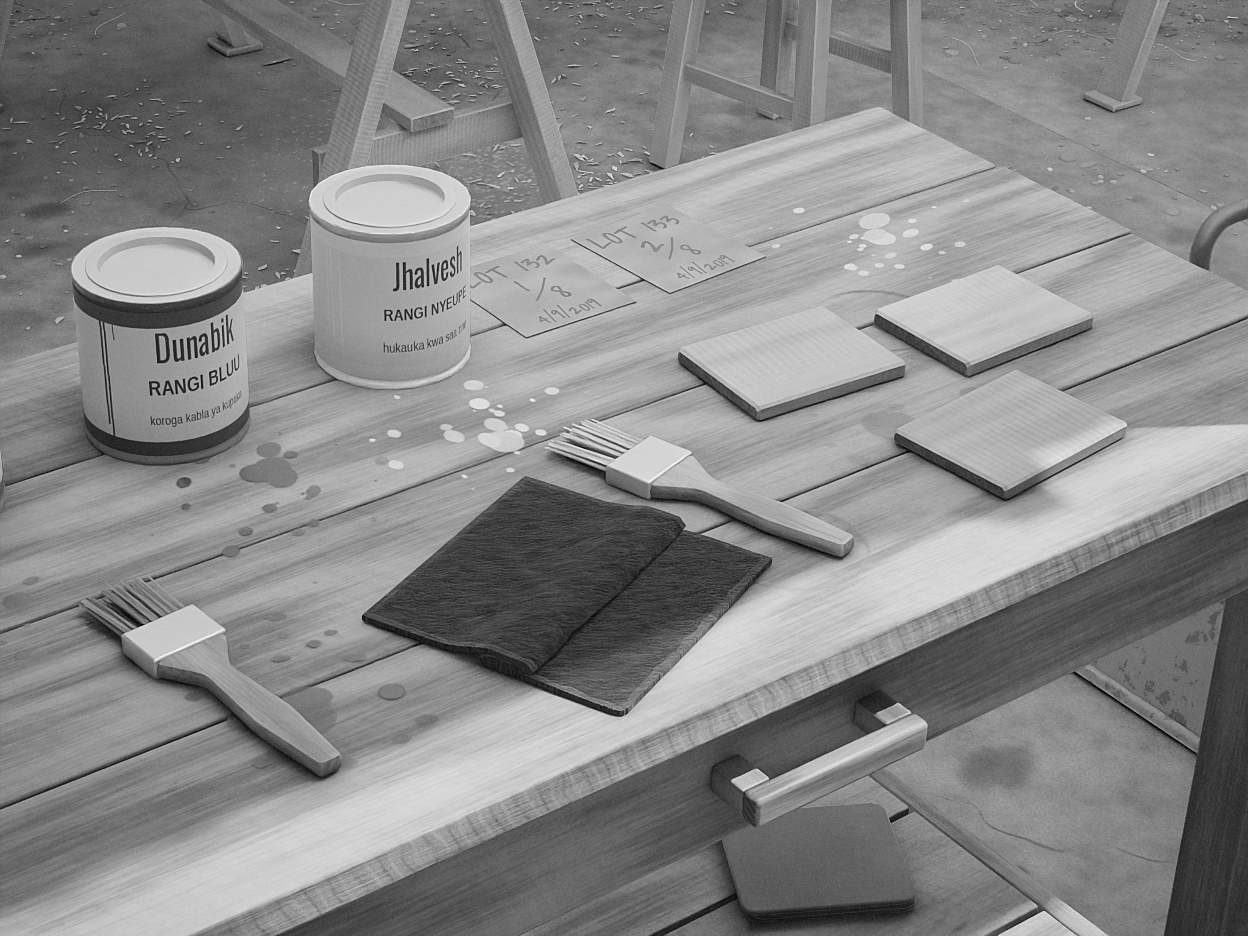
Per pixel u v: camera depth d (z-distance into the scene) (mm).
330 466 1688
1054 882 2576
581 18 4539
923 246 1993
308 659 1503
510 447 1716
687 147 4080
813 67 3745
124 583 1542
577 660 1503
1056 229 2028
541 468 1694
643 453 1687
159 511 1635
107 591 1538
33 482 1660
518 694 1480
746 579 1580
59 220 3788
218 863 1345
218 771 1410
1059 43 4507
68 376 1780
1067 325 1866
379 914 1423
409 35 4447
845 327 1850
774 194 2068
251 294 1892
